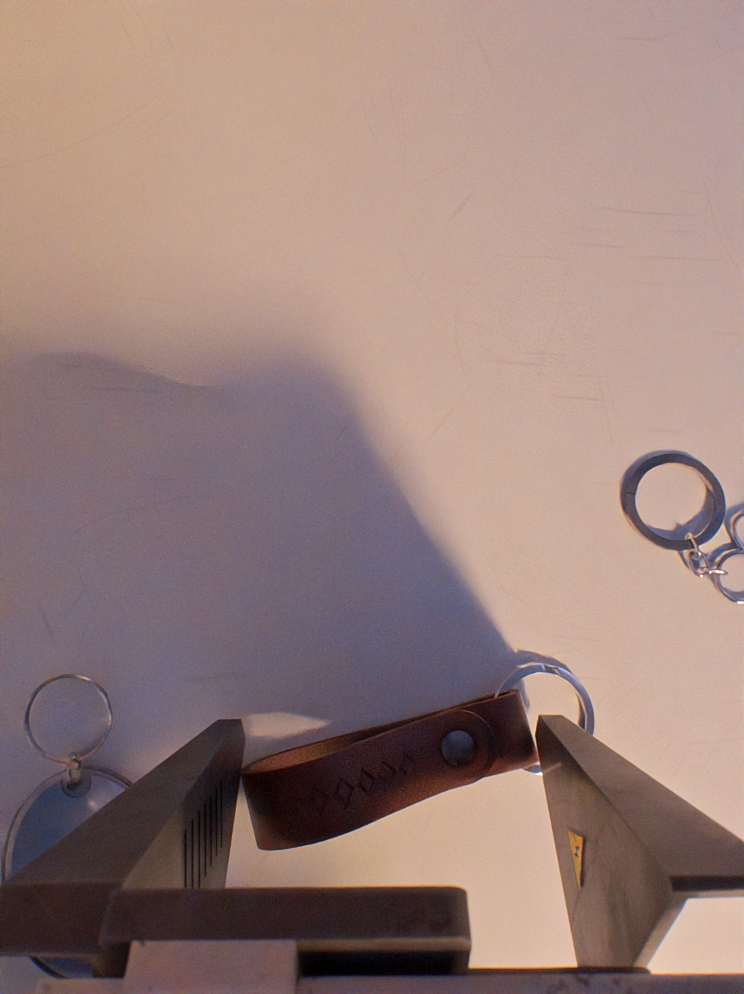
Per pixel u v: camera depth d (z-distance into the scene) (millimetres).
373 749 200
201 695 222
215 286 240
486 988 103
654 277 241
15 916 112
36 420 233
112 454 232
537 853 216
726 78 251
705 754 221
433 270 241
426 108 249
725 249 242
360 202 244
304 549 228
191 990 100
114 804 147
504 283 240
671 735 221
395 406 234
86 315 238
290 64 250
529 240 242
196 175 245
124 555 228
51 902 113
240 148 246
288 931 105
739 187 245
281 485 231
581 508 230
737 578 228
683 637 225
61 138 246
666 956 213
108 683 222
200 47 251
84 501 230
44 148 246
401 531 229
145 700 222
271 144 246
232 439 233
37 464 231
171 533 229
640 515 230
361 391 235
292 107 248
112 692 222
